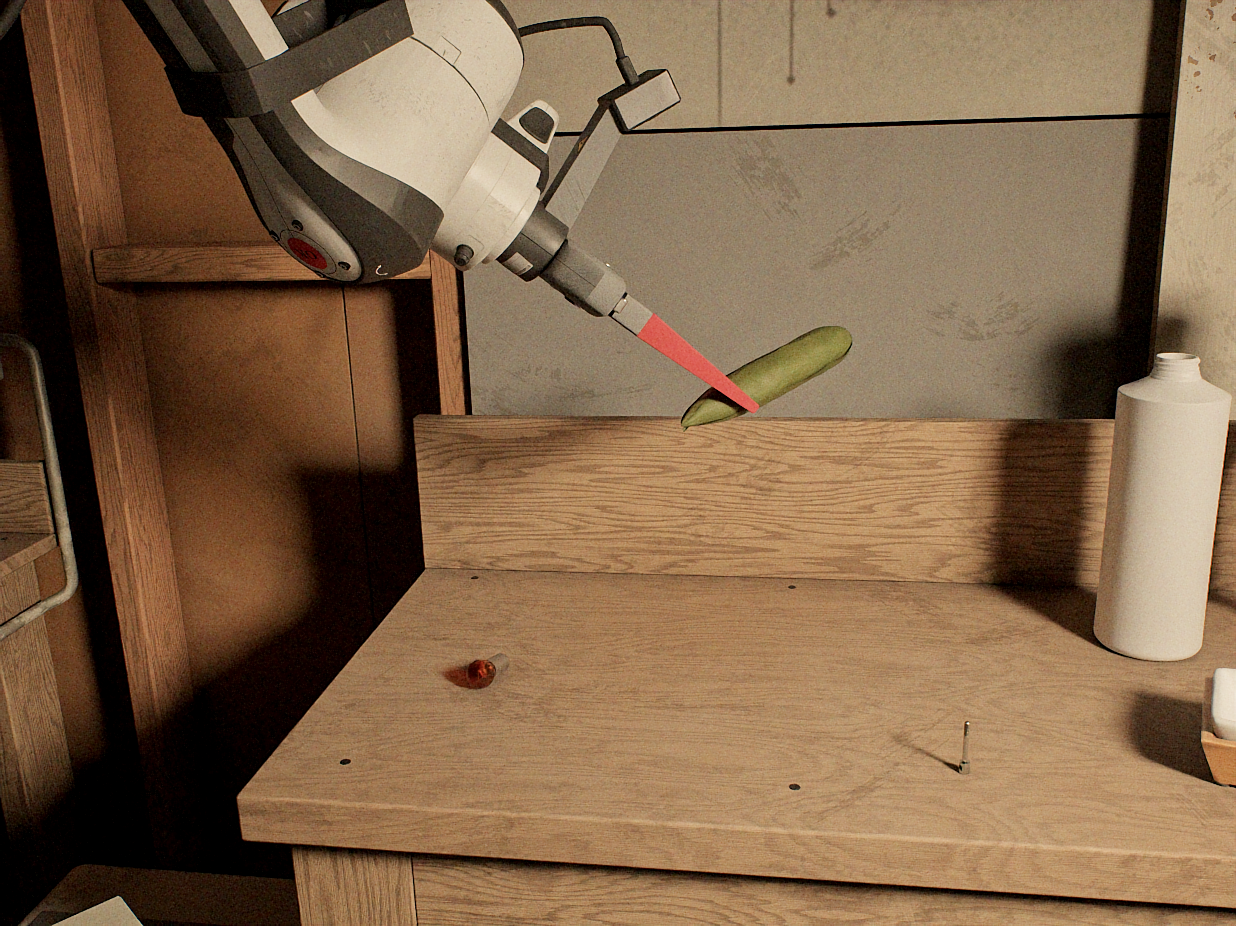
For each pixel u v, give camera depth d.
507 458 1.113
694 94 1.122
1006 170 1.100
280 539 1.445
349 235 0.562
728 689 0.887
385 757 0.803
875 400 1.181
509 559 1.143
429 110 0.575
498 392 1.240
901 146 1.108
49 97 1.237
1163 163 1.077
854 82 1.097
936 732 0.814
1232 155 1.021
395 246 0.576
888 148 1.110
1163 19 1.042
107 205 1.318
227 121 0.534
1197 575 0.888
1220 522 1.027
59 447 1.456
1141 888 0.680
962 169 1.105
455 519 1.140
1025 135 1.088
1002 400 1.161
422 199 0.577
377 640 0.994
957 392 1.166
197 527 1.458
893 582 1.088
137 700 1.441
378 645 0.984
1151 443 0.866
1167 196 1.039
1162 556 0.883
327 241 0.568
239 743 1.542
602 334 1.205
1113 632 0.922
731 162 1.136
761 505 1.088
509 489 1.122
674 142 1.139
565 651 0.962
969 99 1.086
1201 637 0.914
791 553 1.097
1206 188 1.031
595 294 0.705
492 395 1.242
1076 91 1.070
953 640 0.960
